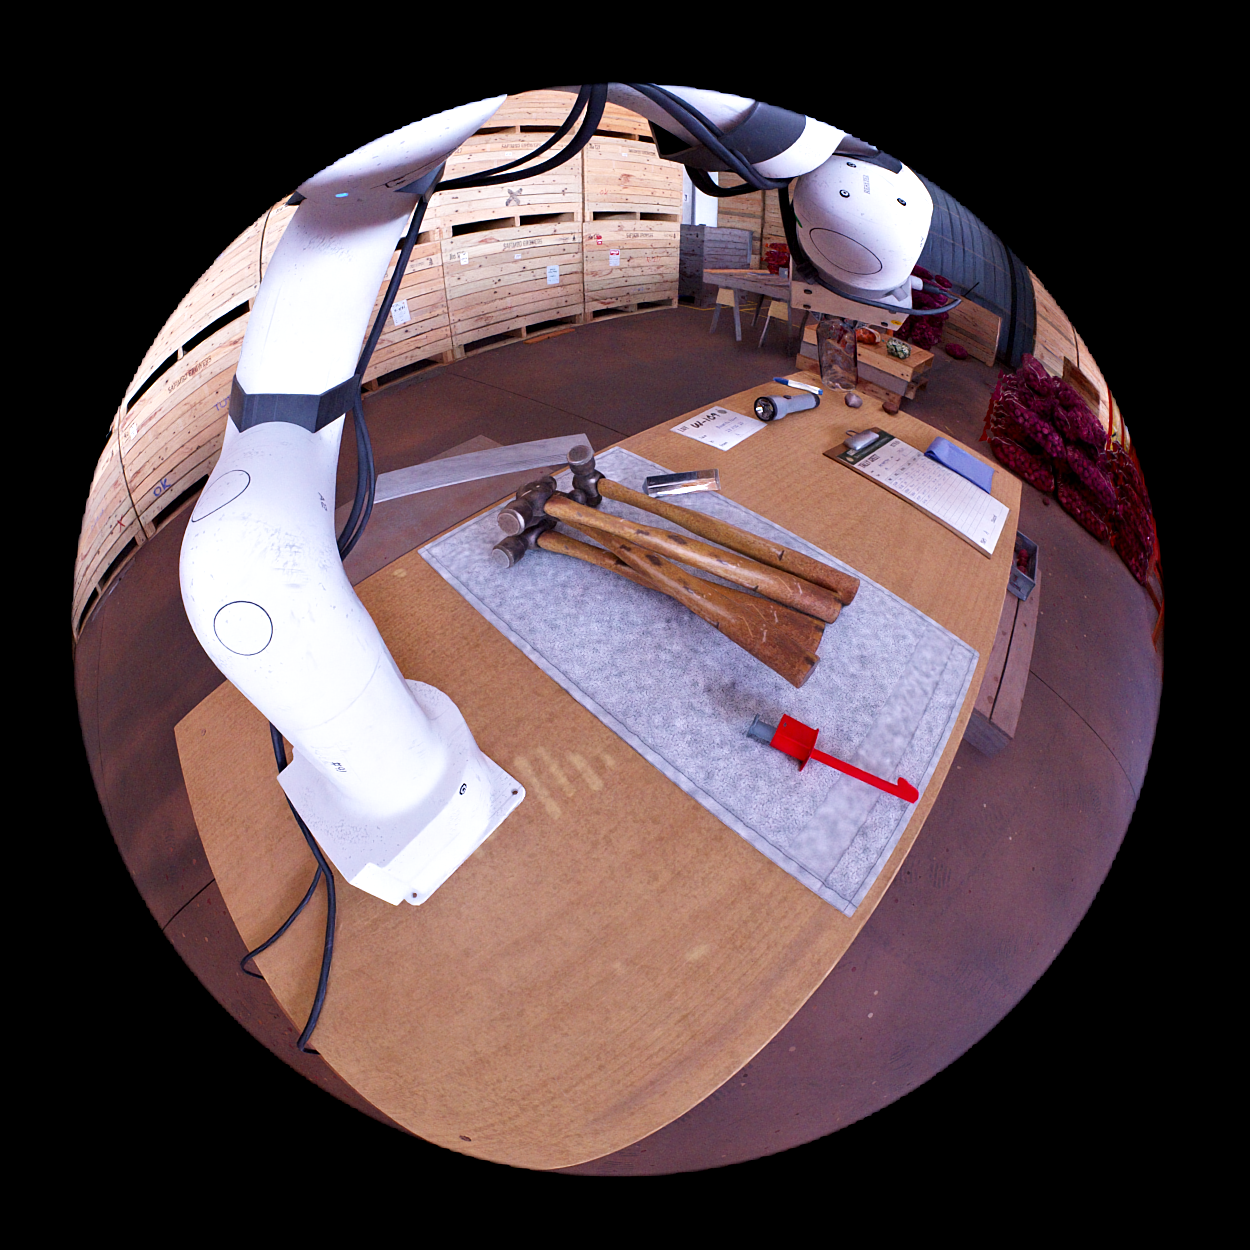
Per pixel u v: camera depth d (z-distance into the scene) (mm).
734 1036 227
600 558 492
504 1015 239
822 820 329
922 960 867
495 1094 191
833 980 885
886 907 999
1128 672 1414
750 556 495
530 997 250
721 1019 237
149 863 865
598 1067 214
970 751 1288
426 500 2213
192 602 127
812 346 3407
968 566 533
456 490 2258
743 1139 544
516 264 3527
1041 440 2324
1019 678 1300
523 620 465
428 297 3176
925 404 3422
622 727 388
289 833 314
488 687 419
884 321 267
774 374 3466
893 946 918
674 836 331
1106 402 3661
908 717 385
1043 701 1384
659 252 4492
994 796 1166
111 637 1638
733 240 4890
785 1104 630
